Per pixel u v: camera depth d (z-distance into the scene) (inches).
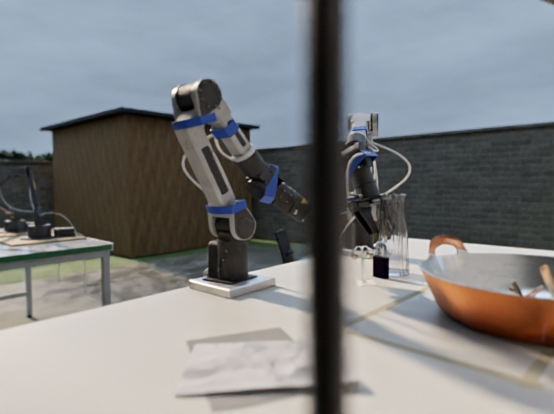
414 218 233.14
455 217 218.36
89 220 274.68
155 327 27.11
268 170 38.55
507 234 202.45
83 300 155.75
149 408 17.41
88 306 148.04
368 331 25.92
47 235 103.05
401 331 25.92
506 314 23.25
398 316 28.76
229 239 35.55
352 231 52.86
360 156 43.00
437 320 27.93
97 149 262.43
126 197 241.07
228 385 19.16
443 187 221.77
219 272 36.17
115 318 29.06
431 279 27.41
